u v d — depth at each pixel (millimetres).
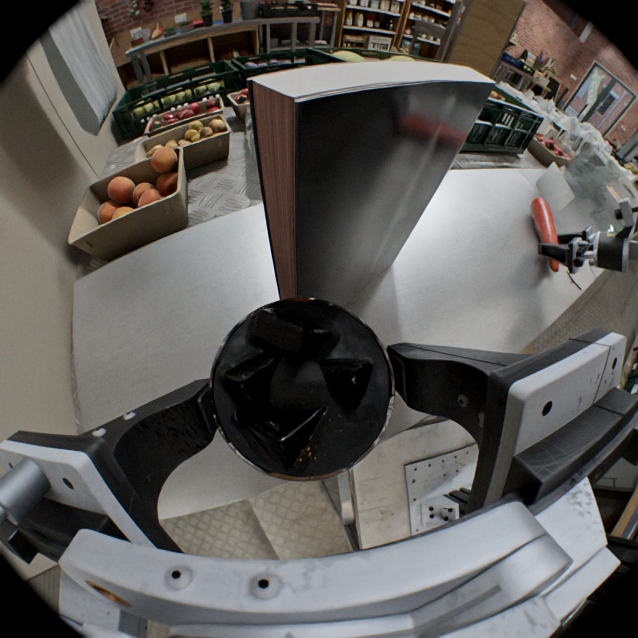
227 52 1985
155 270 252
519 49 2611
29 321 175
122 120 454
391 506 437
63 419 188
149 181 333
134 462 53
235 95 464
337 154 64
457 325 260
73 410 211
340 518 737
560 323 1204
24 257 176
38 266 203
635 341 1272
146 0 953
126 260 253
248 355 96
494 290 283
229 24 893
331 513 800
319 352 93
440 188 341
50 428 162
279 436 74
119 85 488
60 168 250
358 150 68
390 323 254
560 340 1161
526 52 2569
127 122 473
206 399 89
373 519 424
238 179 383
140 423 62
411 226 204
